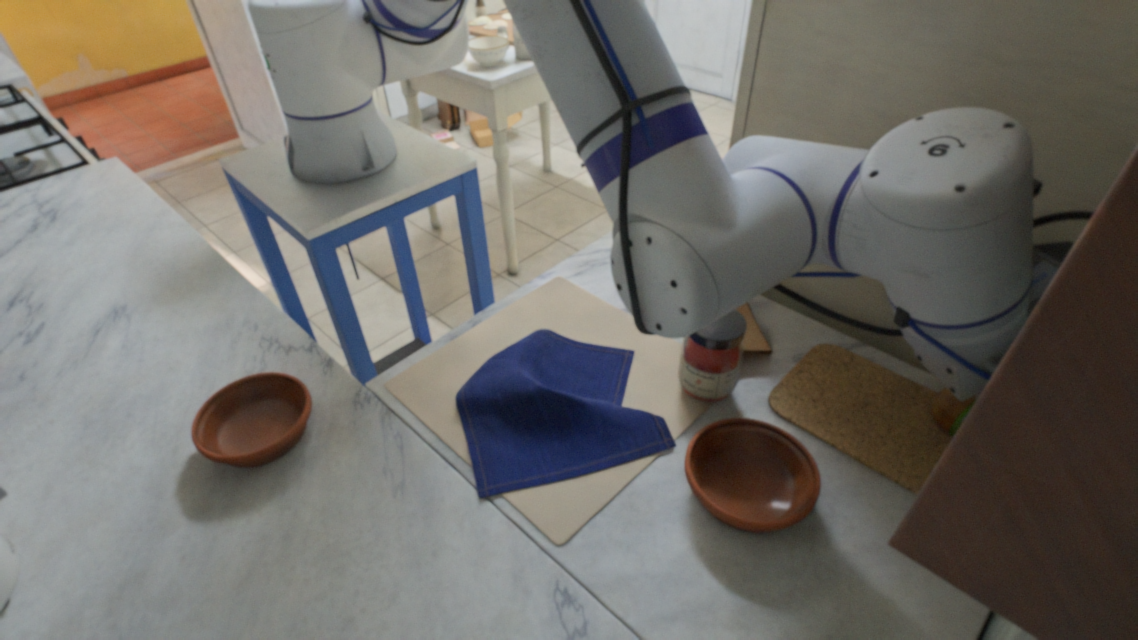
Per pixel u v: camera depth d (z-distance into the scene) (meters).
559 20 0.447
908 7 0.572
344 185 1.073
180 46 4.422
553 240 2.587
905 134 0.431
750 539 0.561
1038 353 0.147
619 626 0.508
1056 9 0.501
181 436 0.687
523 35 0.480
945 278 0.434
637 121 0.442
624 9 0.444
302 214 1.004
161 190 3.110
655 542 0.563
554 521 0.583
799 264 0.494
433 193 1.099
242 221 2.834
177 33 4.374
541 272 2.418
